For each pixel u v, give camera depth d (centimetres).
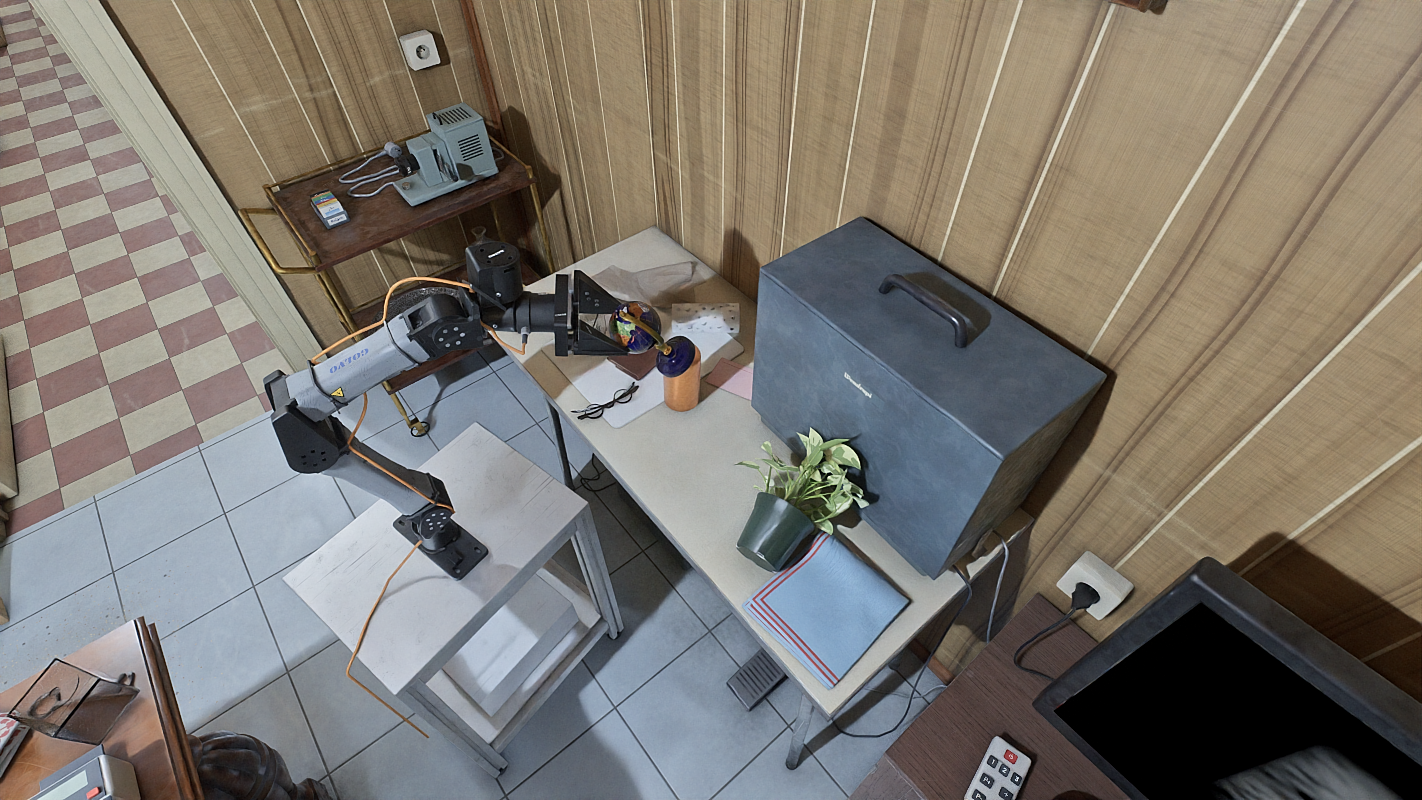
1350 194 60.8
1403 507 69.8
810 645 100.0
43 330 254.9
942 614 153.5
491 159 184.1
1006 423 81.1
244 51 165.3
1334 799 67.6
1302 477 76.4
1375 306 63.4
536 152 206.5
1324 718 63.9
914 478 94.3
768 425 125.6
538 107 189.0
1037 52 76.1
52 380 238.1
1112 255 81.0
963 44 82.5
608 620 164.5
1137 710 84.3
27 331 254.6
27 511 203.2
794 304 97.9
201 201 177.0
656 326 99.3
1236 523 85.6
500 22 181.1
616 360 136.3
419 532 113.5
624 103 151.8
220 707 166.2
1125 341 85.2
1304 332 69.1
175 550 194.2
